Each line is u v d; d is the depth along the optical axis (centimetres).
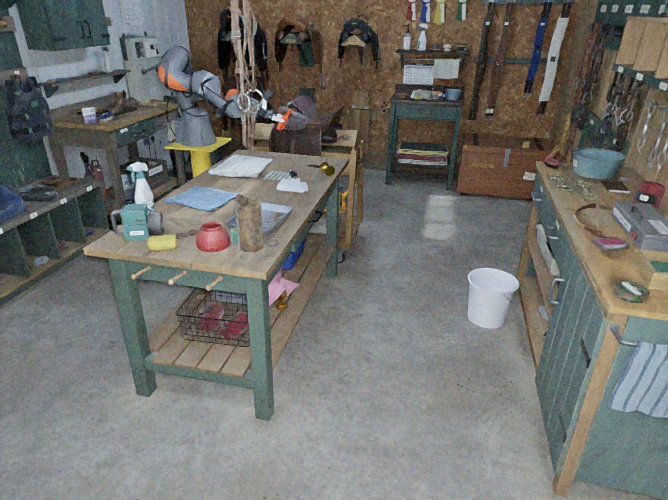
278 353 218.9
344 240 338.0
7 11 315.5
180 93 306.4
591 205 214.9
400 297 305.8
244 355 217.4
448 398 227.7
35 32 328.0
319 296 305.5
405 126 517.5
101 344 260.2
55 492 182.5
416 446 202.7
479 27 461.5
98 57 401.1
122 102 385.1
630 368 144.9
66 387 231.2
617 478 173.7
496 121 493.9
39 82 347.6
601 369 156.5
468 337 269.9
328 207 305.7
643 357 141.9
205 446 201.3
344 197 432.0
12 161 330.9
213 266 176.0
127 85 440.4
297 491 183.4
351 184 323.6
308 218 220.8
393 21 476.6
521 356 256.0
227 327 224.0
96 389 230.2
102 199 363.1
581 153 266.5
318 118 321.6
